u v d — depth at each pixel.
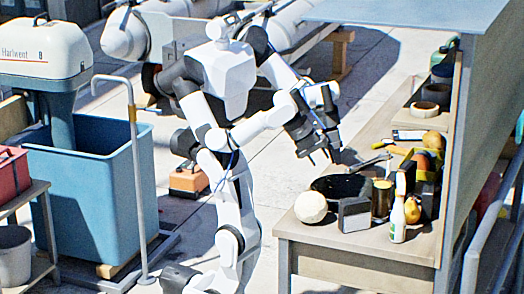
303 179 5.531
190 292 3.841
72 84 4.286
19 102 4.437
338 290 4.389
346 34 6.933
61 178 4.412
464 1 2.729
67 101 4.412
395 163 3.584
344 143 5.990
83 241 4.538
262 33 3.433
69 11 8.704
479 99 2.980
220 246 3.597
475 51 2.746
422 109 2.822
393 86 6.916
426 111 2.745
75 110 6.850
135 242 4.604
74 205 4.454
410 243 3.010
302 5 6.174
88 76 4.392
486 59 2.951
